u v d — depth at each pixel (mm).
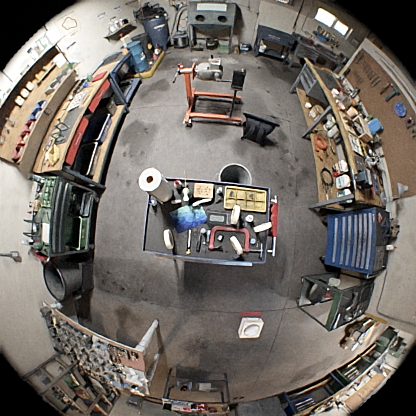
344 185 1489
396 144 586
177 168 1844
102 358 826
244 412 1012
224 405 808
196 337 1600
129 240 1743
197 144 1883
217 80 1254
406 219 565
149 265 1711
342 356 1404
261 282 1692
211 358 1550
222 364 1532
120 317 1615
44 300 942
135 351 885
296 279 1690
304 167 1862
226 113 1947
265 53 2008
